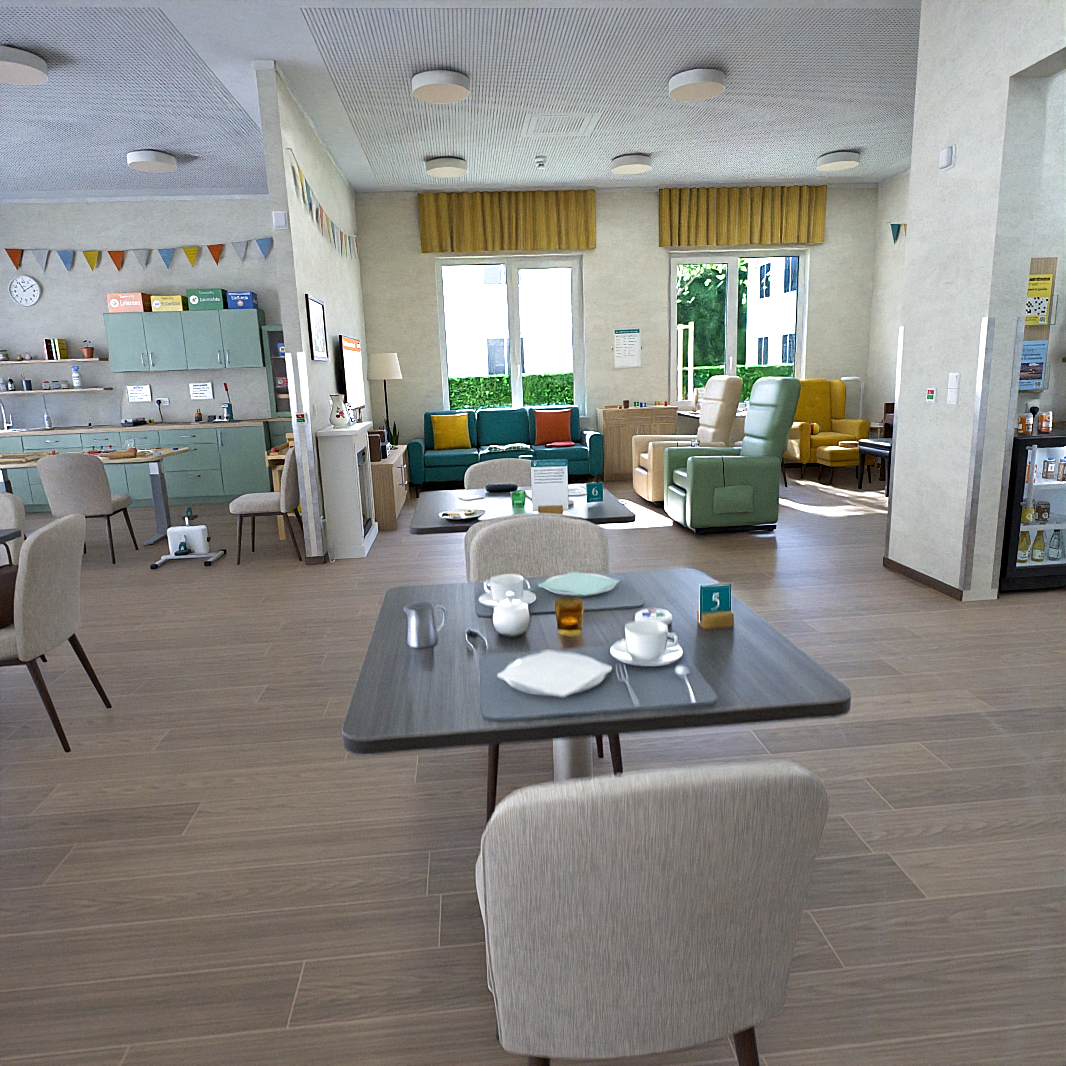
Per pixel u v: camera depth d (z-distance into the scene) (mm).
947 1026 1518
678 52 4861
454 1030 1552
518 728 1253
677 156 7304
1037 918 1797
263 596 4695
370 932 1833
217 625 4173
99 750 2797
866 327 9091
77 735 2924
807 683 1375
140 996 1668
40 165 6807
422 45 4610
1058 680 3082
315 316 5589
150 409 8539
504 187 8285
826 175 8292
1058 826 2140
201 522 7228
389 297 8520
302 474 5308
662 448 6857
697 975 1023
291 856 2136
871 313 9048
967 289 3925
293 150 5192
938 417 4225
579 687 1337
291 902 1949
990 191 3718
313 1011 1611
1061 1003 1562
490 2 4103
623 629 1692
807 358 9105
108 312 8285
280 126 4834
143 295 8047
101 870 2106
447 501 3448
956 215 3979
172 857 2151
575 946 979
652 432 8683
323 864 2095
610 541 5813
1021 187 3664
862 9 4354
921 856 2035
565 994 1018
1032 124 3606
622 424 8631
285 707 3102
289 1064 1489
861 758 2542
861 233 8850
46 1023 1607
